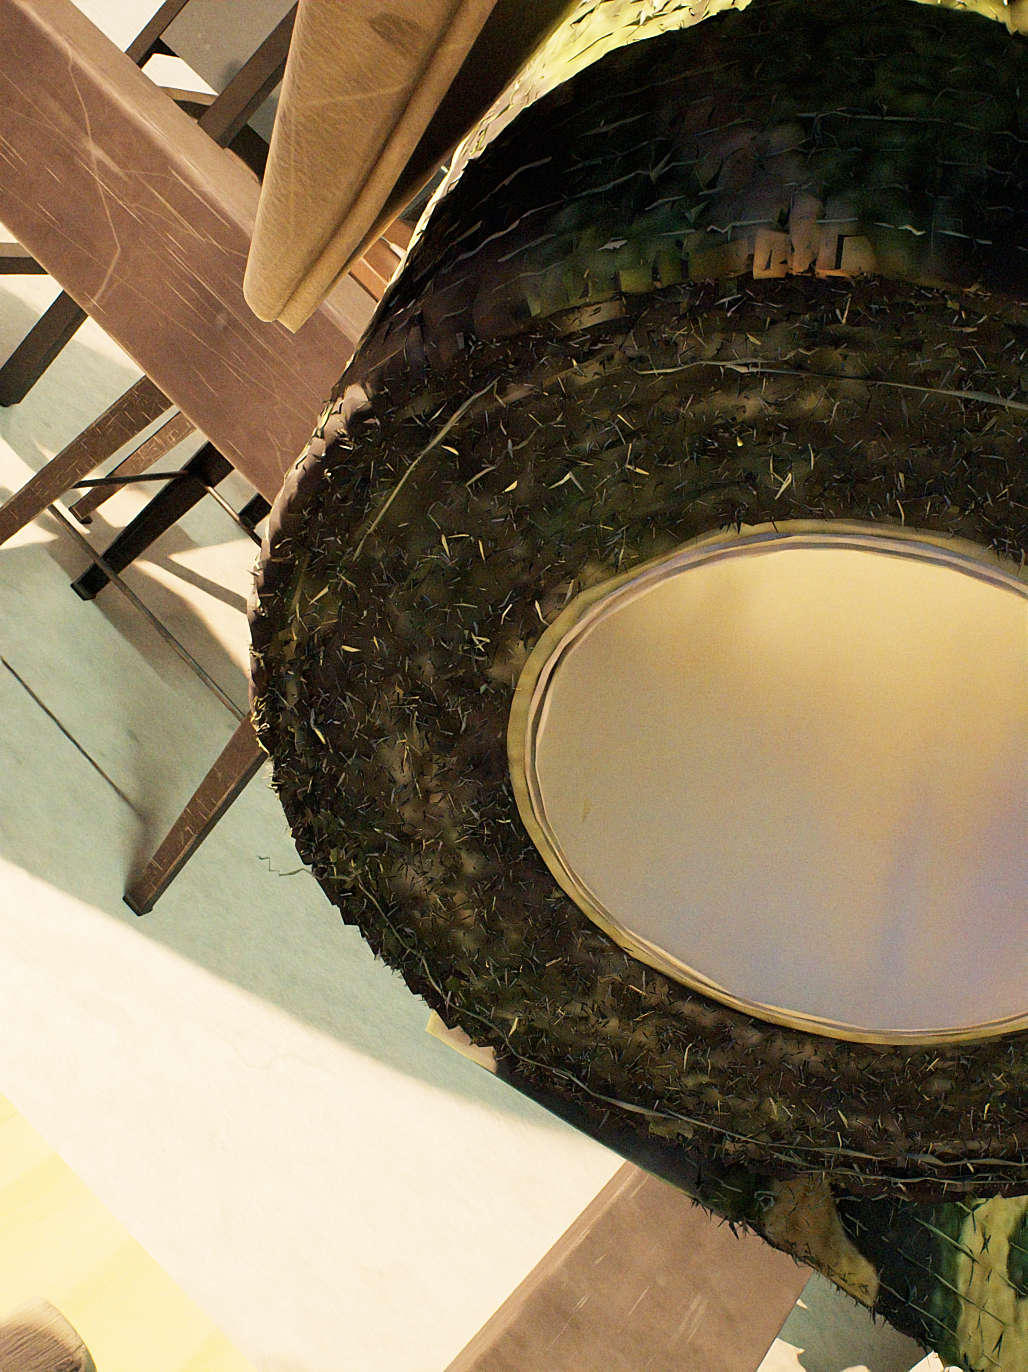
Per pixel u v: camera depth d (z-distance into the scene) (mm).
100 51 1130
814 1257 127
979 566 92
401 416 95
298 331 1091
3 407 3264
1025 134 91
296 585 102
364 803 110
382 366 95
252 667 107
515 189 99
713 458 92
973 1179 118
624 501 95
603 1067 119
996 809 120
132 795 2739
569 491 95
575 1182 2791
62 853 2543
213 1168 2313
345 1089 2592
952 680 129
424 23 79
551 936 113
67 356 3555
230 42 4699
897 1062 113
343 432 97
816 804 122
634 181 92
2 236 3729
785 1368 2802
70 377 3504
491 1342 732
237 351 1102
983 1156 116
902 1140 117
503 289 91
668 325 89
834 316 87
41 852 2516
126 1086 2313
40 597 2935
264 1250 2271
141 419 2527
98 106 1107
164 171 1101
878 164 88
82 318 3219
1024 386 86
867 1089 115
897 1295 129
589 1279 801
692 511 94
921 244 85
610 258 89
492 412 94
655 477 94
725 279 87
